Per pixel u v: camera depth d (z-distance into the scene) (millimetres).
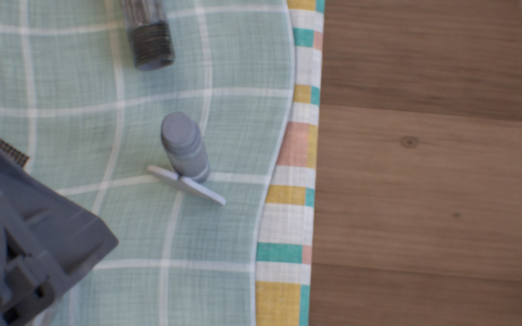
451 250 1542
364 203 1550
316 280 1535
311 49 657
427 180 1555
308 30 658
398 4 1588
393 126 1565
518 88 1573
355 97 1570
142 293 635
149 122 648
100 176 644
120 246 638
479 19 1586
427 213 1548
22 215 428
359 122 1565
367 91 1571
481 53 1579
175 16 656
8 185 433
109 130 647
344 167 1556
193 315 633
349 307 1531
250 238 639
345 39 1581
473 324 1528
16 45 653
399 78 1574
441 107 1569
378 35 1582
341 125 1564
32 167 644
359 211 1548
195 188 610
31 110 648
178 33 655
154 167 603
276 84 650
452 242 1543
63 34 655
